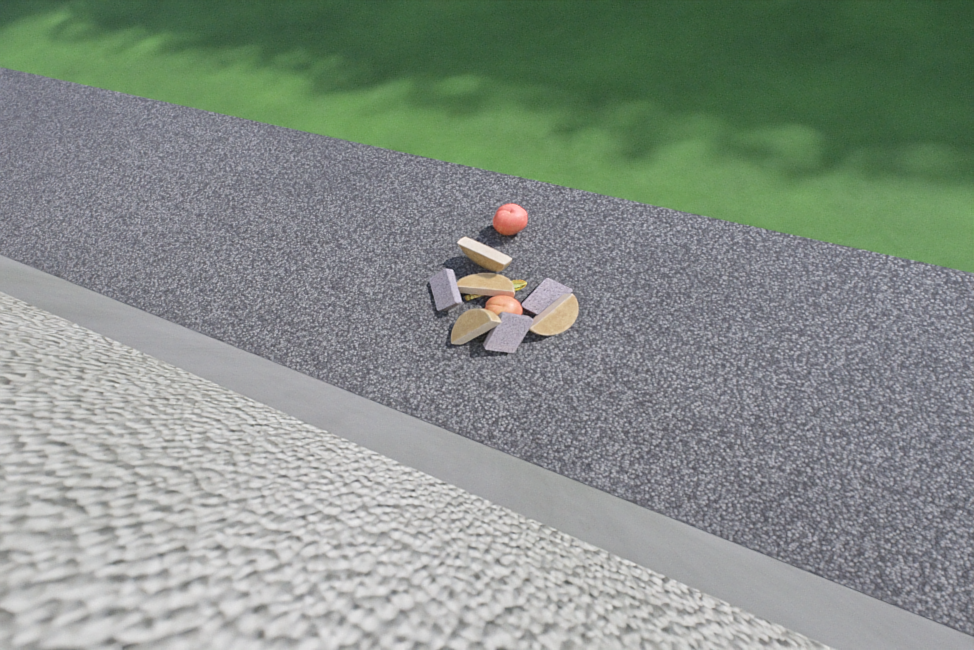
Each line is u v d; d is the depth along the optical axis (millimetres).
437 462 330
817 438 405
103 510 147
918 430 399
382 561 171
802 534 373
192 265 589
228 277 573
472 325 426
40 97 822
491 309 433
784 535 374
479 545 212
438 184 605
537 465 427
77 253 625
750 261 496
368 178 625
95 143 737
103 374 278
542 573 205
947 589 345
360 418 385
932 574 351
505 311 426
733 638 203
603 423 434
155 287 579
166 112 754
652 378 448
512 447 433
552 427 438
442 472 310
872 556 360
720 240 513
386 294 532
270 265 574
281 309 540
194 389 308
